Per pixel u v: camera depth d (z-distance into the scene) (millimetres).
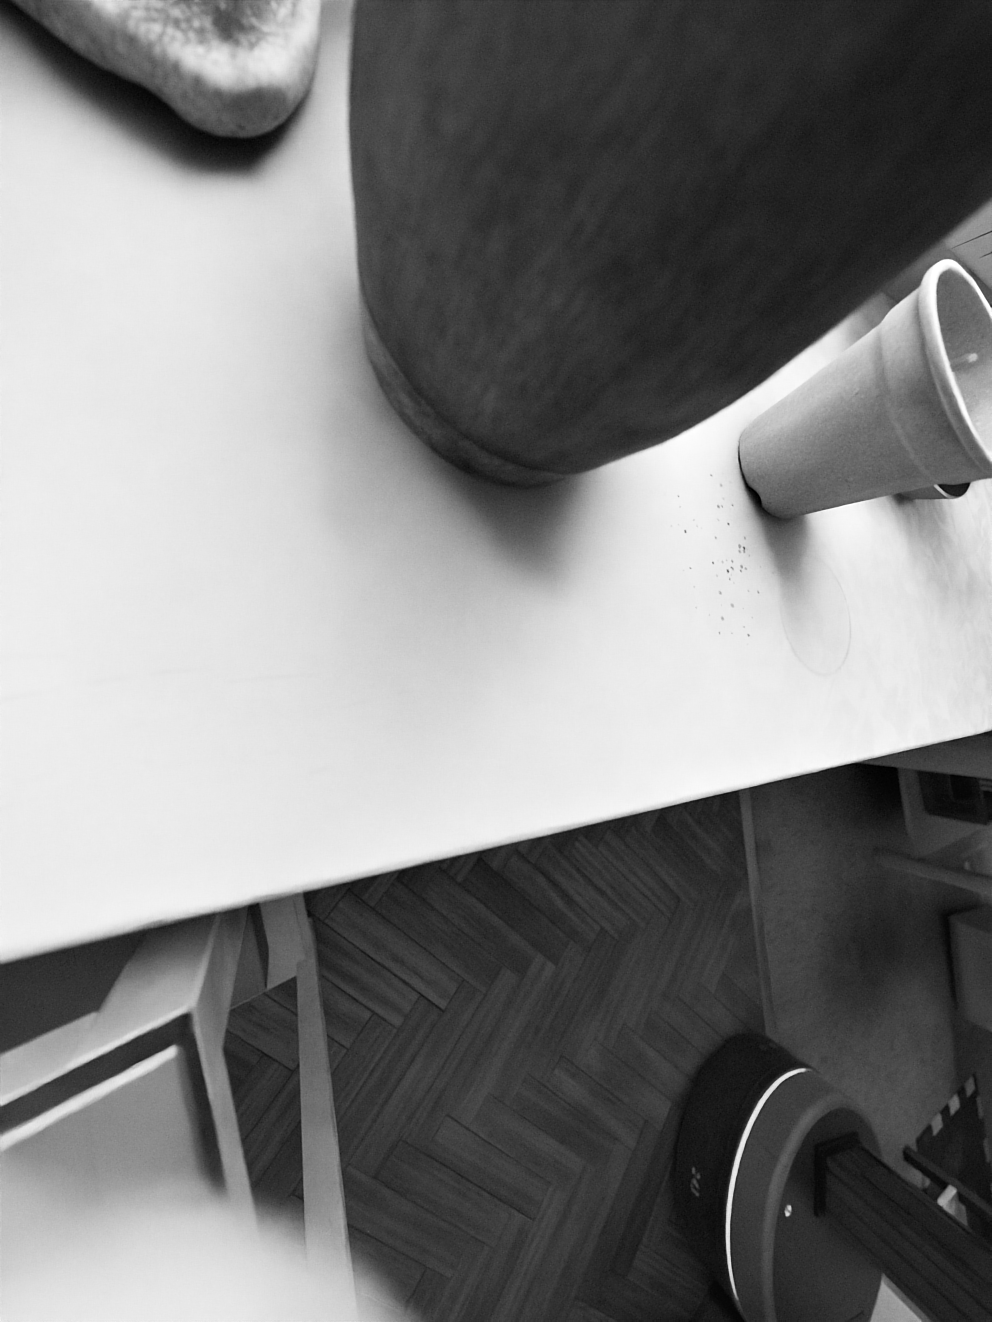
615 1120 1057
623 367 88
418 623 142
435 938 925
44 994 488
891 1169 975
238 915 204
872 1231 882
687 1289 1082
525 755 153
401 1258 820
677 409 102
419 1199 846
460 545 152
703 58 53
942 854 1956
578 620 171
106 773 102
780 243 67
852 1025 1509
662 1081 1132
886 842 1763
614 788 168
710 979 1251
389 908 893
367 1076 835
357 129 87
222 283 129
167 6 110
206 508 119
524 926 1018
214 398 123
